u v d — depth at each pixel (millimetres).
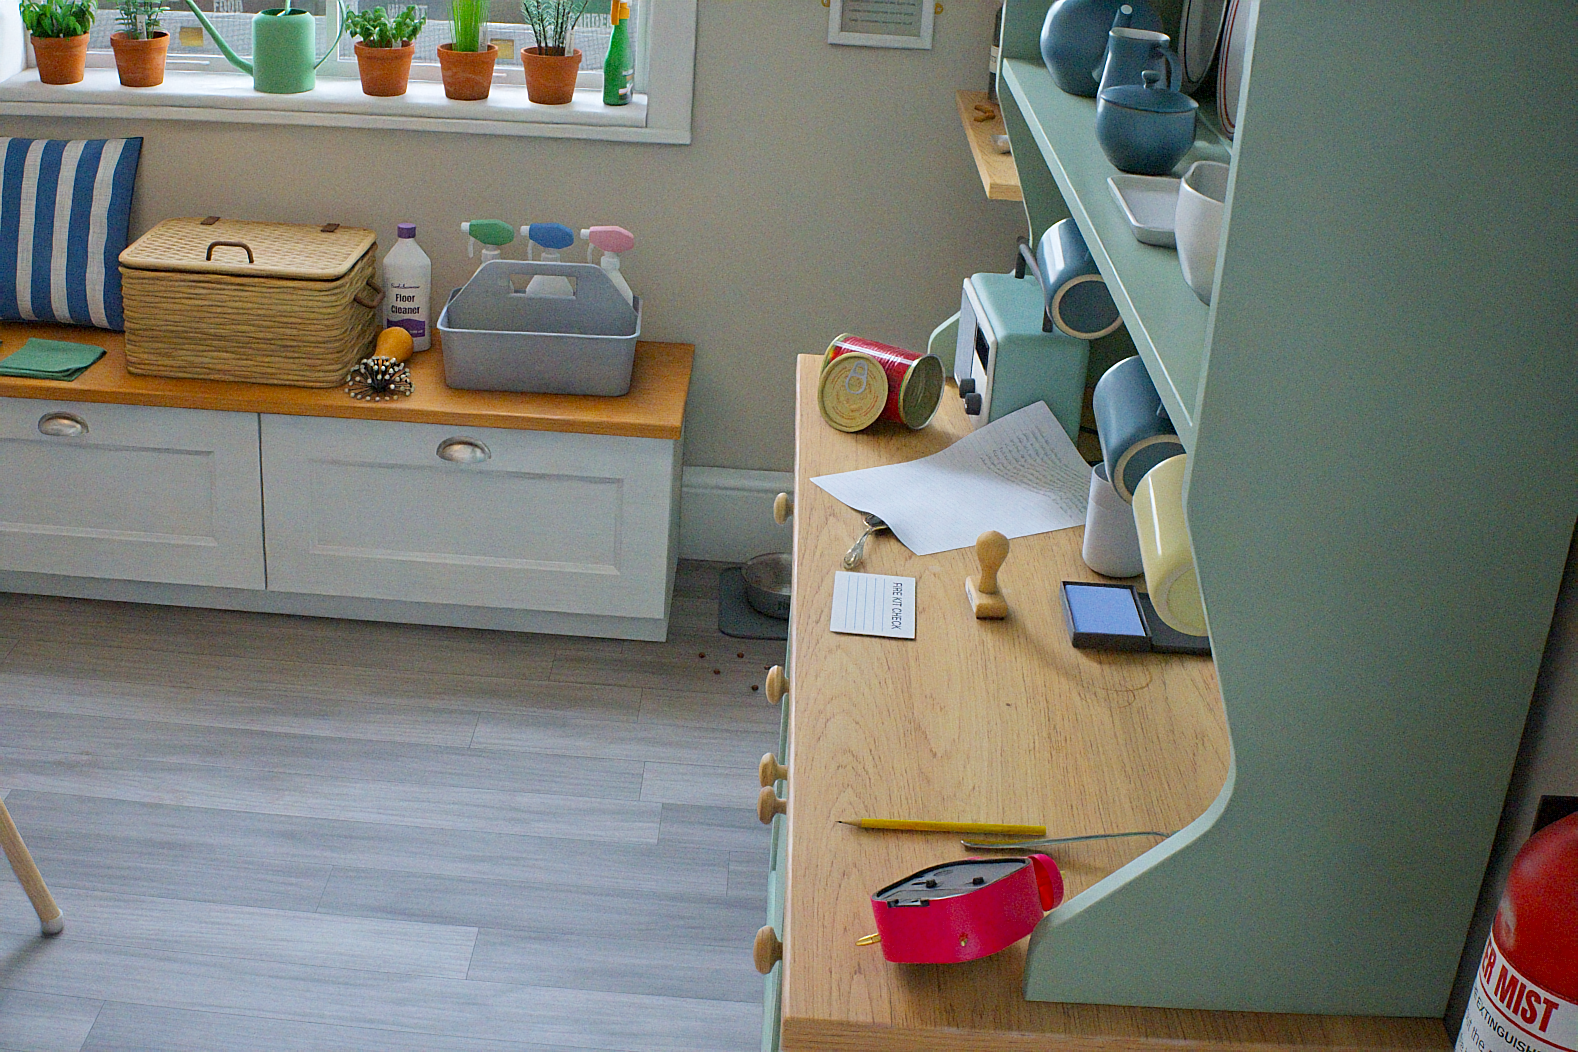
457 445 3433
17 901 2774
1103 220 1578
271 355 3458
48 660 3448
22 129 3722
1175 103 1703
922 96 3594
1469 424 1098
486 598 3569
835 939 1334
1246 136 1042
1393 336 1081
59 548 3585
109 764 3139
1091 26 2007
